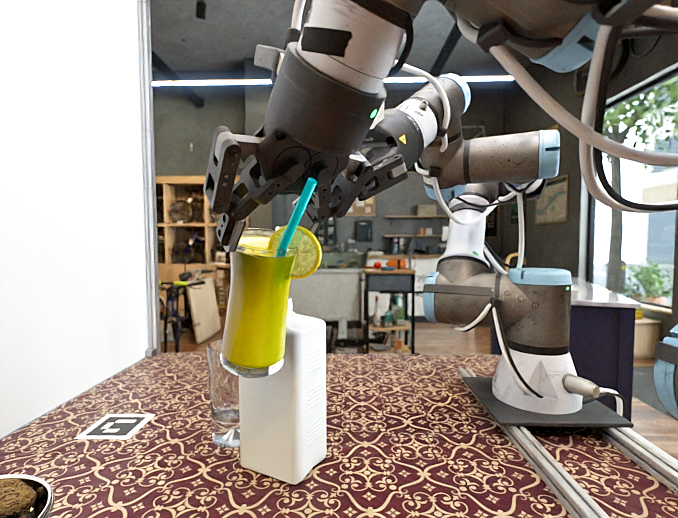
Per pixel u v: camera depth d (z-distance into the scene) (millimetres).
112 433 558
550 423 530
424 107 466
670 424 2369
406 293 3482
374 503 407
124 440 539
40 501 350
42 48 622
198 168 6502
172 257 6410
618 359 1629
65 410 636
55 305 648
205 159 6490
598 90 216
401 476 453
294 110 251
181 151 6492
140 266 911
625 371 1621
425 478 449
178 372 820
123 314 842
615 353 1636
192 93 6040
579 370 1689
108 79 792
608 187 268
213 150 273
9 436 552
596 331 1657
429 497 416
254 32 5246
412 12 227
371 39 227
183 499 414
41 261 619
